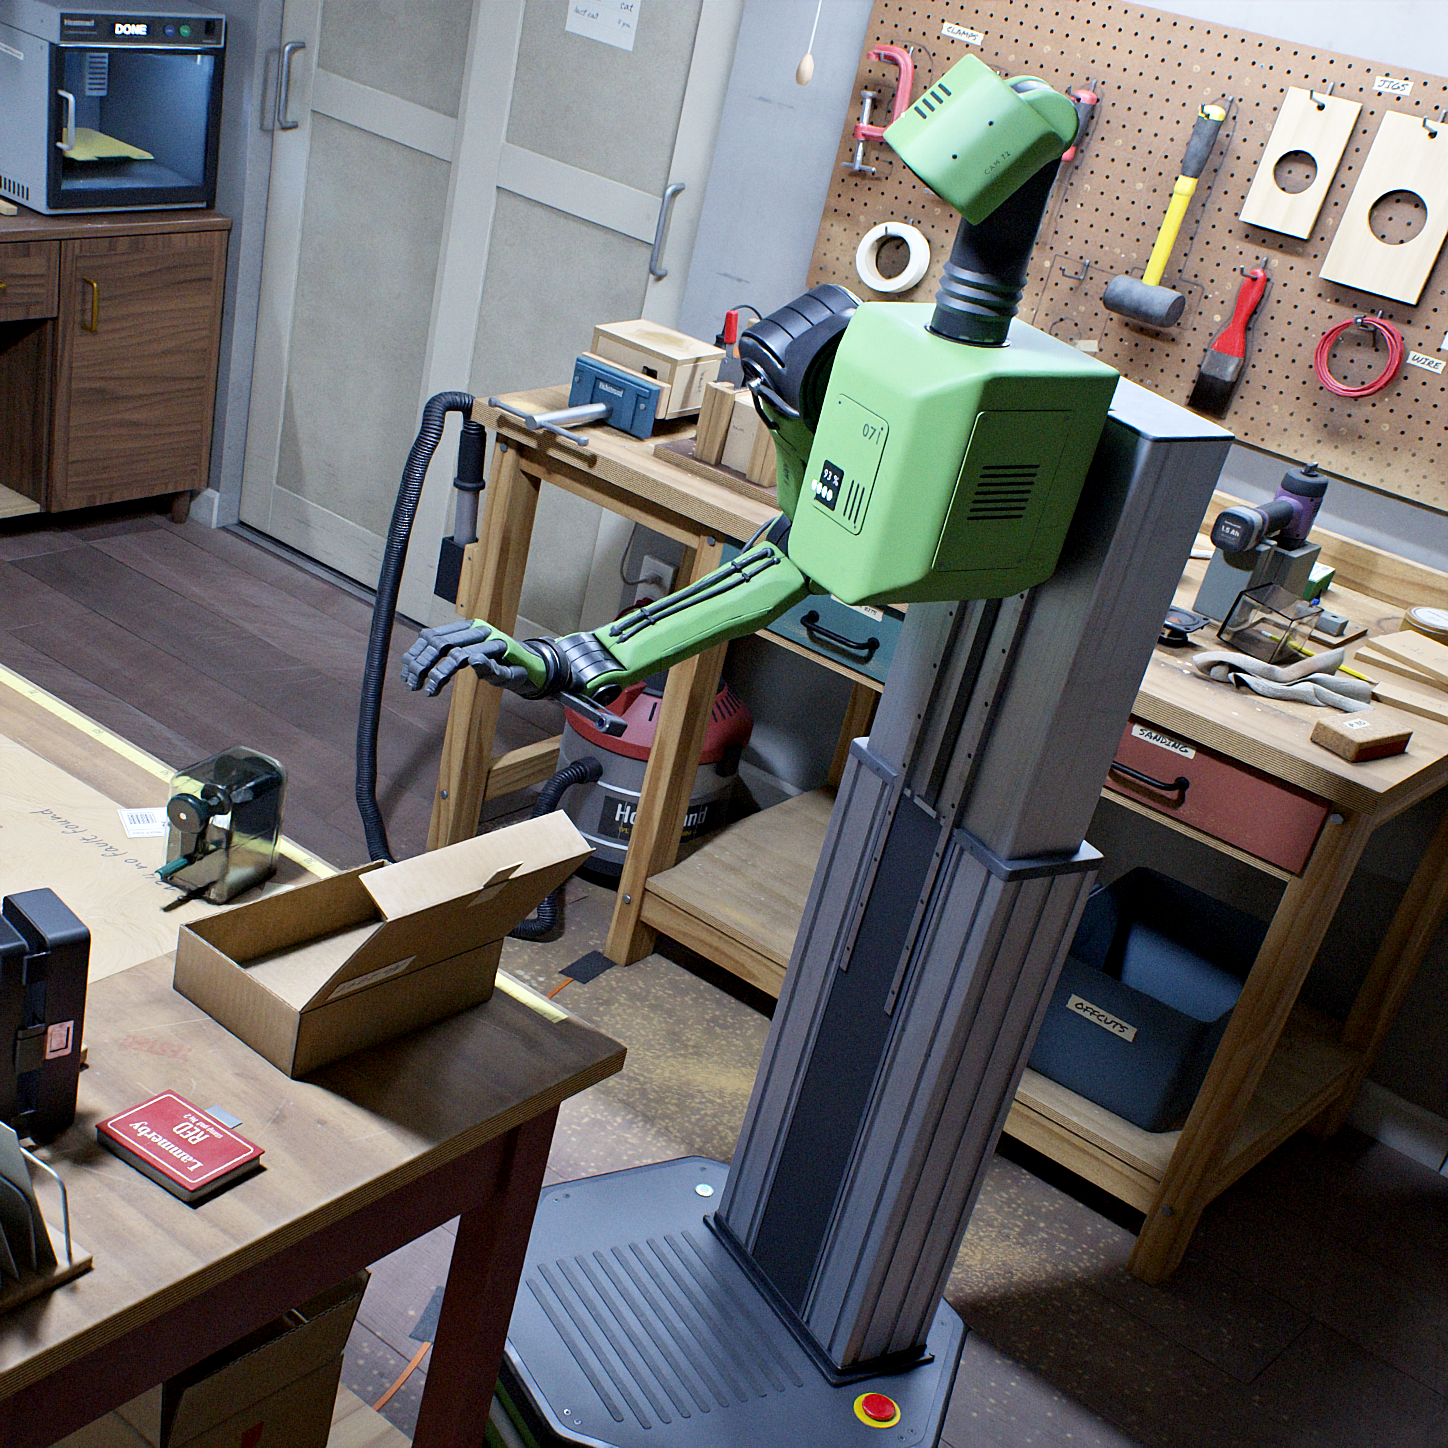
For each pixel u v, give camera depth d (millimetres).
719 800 3430
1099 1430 2563
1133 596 1779
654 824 3145
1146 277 2963
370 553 4372
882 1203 2114
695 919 3164
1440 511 2888
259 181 4212
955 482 1649
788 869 3298
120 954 1703
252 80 4090
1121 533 1730
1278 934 2538
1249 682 2554
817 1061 2189
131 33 3890
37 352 4094
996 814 1901
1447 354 2796
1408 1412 2696
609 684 2040
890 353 1667
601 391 3040
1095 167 3026
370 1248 1635
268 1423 1883
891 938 2052
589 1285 2284
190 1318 1496
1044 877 1916
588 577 3960
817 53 3288
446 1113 1589
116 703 3780
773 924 3140
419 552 4223
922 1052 2028
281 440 4451
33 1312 1346
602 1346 2206
